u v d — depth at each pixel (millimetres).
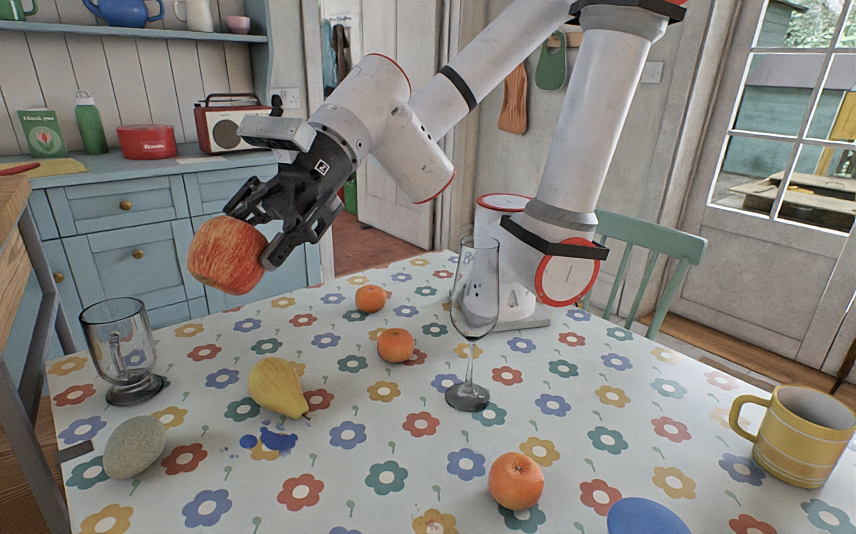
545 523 512
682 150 2115
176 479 550
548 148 2609
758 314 2225
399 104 587
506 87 2637
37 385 724
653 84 2102
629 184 2303
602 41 618
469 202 3151
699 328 2403
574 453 606
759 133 2046
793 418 544
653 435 641
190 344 807
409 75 2957
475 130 2960
